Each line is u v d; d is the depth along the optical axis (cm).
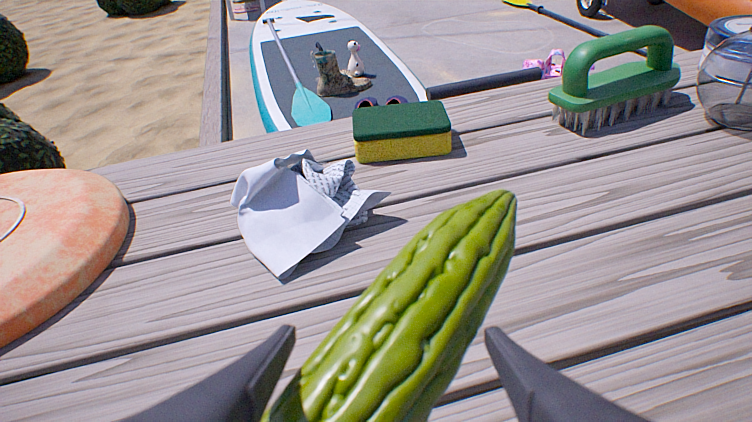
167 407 9.0
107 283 36.5
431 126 45.8
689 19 325.4
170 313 33.3
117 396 28.2
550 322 29.7
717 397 24.7
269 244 36.4
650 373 26.2
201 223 41.8
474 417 25.2
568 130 49.4
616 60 276.0
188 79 316.8
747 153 43.0
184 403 9.2
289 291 34.0
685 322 29.1
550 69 155.5
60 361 30.7
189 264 37.4
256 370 11.1
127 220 42.2
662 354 27.1
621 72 51.3
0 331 31.5
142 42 406.1
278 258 35.4
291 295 33.7
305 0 410.1
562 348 28.1
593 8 338.3
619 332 28.6
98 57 381.4
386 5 431.5
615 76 50.6
